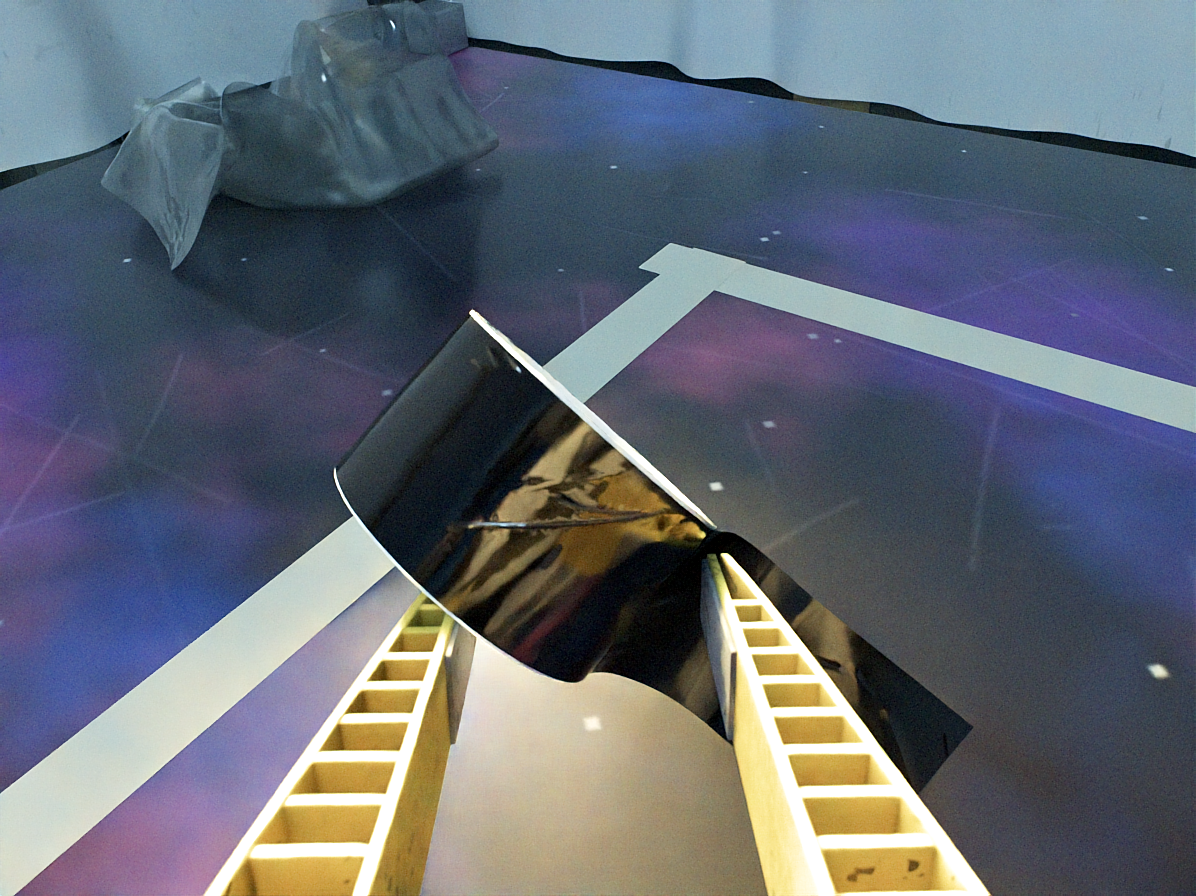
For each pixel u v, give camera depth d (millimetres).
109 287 485
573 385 394
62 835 245
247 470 361
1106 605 287
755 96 662
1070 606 287
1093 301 425
